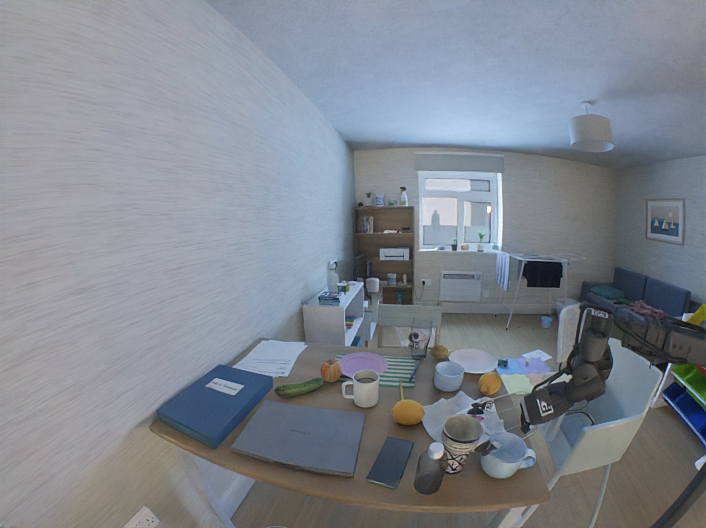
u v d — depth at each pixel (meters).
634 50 0.363
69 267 0.407
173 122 0.669
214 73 0.791
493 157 2.954
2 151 0.174
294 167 1.647
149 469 0.567
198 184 0.843
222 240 1.012
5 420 0.182
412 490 0.446
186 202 0.797
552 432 0.636
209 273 0.943
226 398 0.725
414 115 2.129
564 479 0.828
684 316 0.763
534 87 1.208
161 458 0.627
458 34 0.883
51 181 0.325
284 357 1.080
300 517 0.926
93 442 0.408
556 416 0.314
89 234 0.457
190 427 0.578
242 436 0.597
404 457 0.535
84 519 0.277
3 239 0.225
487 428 0.571
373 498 0.437
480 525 0.763
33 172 0.271
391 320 1.503
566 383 0.327
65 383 0.371
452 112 1.963
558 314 2.939
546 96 1.271
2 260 0.227
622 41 0.371
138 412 0.583
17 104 0.165
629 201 2.178
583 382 0.282
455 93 1.589
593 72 0.750
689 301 1.058
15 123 0.182
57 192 0.348
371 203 3.356
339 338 1.790
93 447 0.403
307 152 1.848
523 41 0.778
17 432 0.204
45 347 0.332
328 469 0.502
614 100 0.897
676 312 1.219
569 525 0.557
